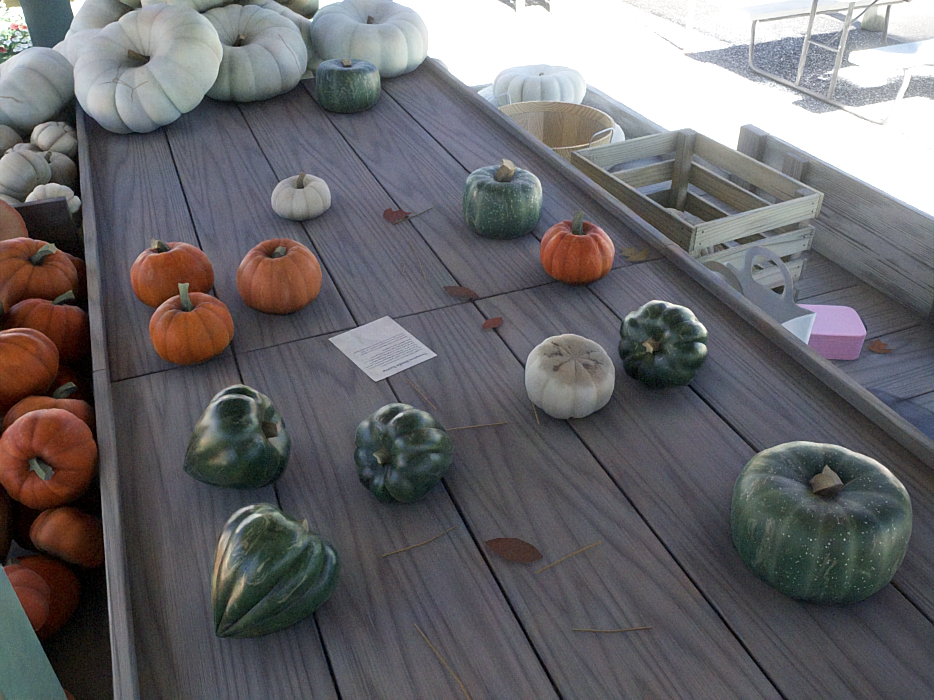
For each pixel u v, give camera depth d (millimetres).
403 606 822
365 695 744
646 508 924
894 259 1948
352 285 1329
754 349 1171
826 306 1843
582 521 911
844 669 758
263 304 1215
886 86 5671
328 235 1471
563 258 1268
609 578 847
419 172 1692
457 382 1117
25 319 1180
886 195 1934
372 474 910
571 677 756
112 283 1343
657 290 1304
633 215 1470
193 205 1577
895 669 758
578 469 977
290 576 746
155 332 1109
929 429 1600
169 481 969
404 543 888
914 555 866
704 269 1311
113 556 849
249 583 739
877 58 4714
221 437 878
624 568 857
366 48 2098
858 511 772
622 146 2028
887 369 1759
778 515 783
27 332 1085
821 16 7238
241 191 1627
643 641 786
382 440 908
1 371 1044
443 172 1691
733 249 1737
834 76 5281
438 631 798
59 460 919
